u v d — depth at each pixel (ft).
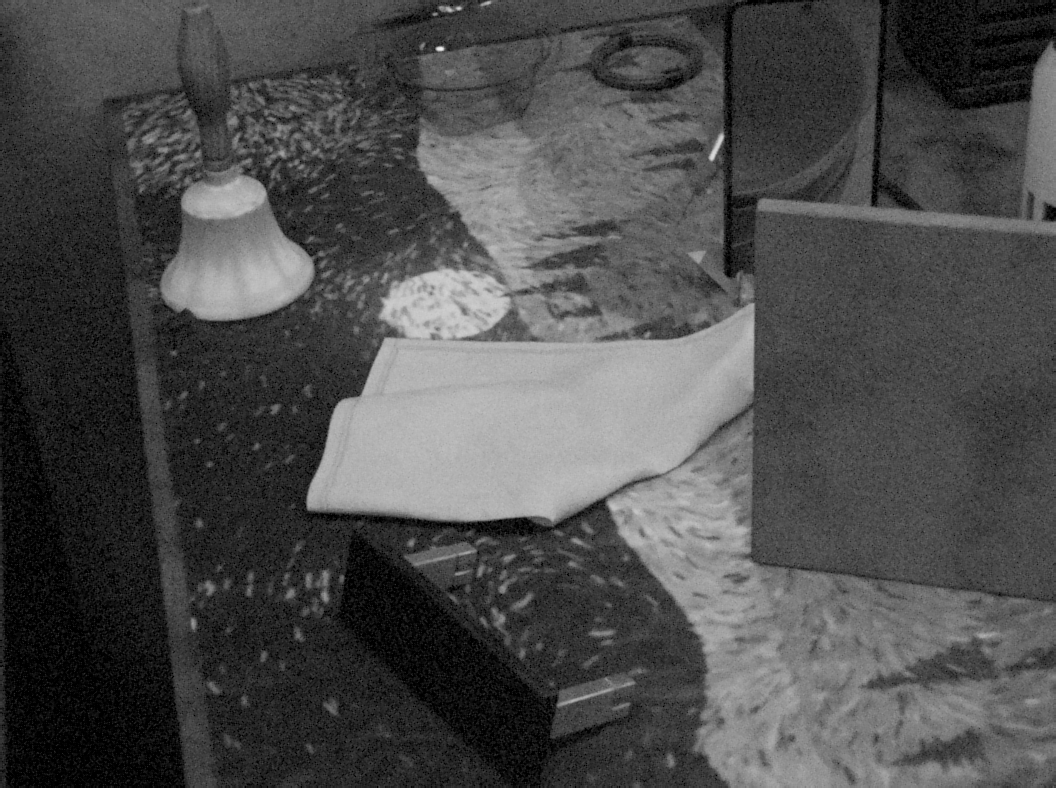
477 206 3.503
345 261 3.367
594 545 2.679
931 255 2.274
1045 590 2.516
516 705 2.274
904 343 2.355
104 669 4.886
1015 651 2.454
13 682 4.841
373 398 2.894
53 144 4.055
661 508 2.739
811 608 2.545
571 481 2.712
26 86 3.969
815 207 2.293
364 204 3.534
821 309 2.358
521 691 2.262
